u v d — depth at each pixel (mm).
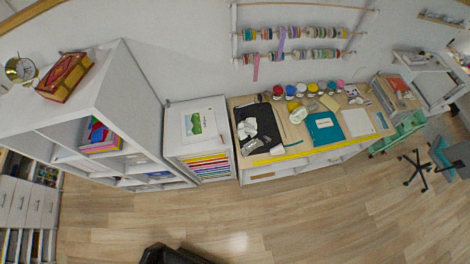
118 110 574
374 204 1546
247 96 1165
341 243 1389
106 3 484
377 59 1008
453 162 1009
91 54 579
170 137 972
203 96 1111
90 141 698
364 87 1207
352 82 1224
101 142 666
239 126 1007
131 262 1324
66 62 471
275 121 1064
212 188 1728
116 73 577
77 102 448
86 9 473
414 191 1554
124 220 1536
